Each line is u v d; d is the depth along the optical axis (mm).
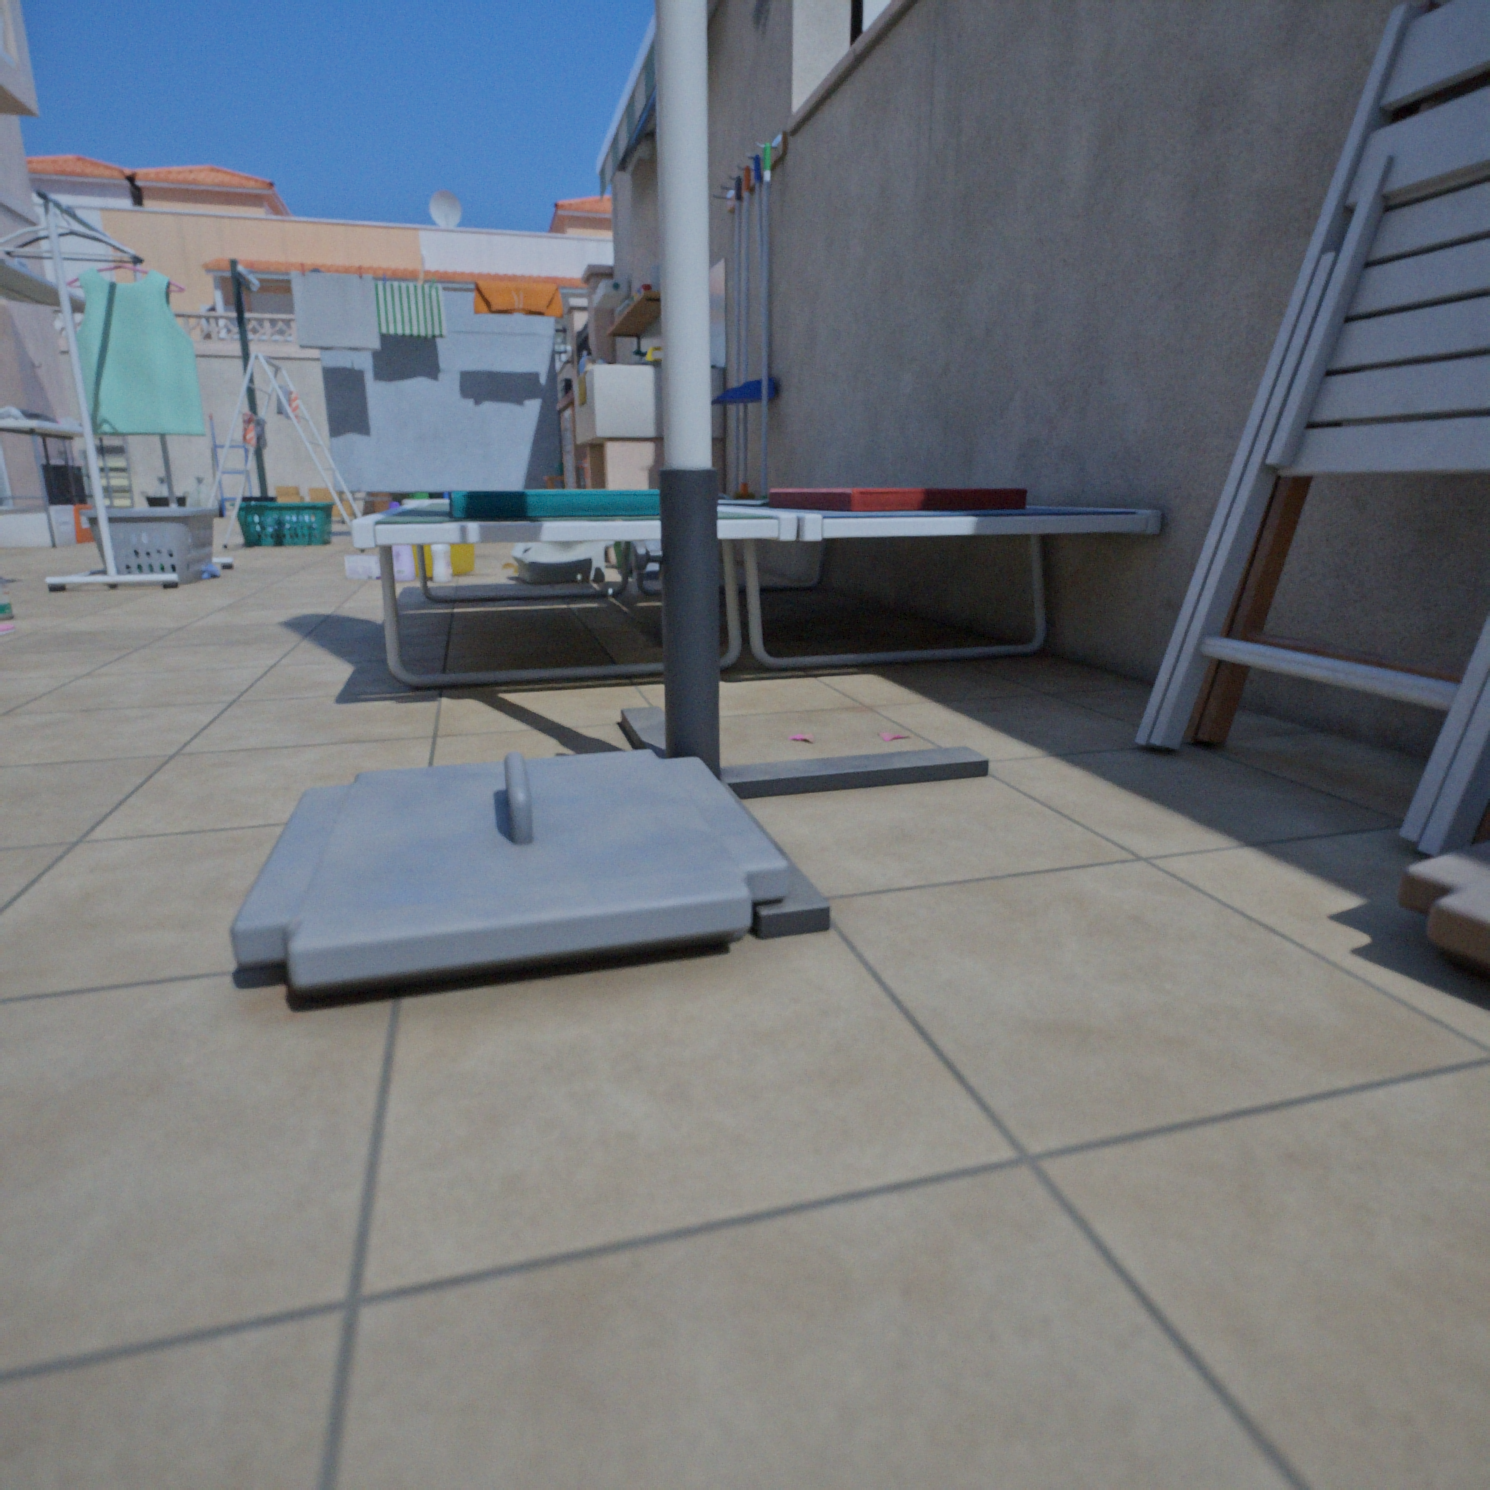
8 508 5698
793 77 3160
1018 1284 413
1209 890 813
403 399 6592
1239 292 1425
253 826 977
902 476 2579
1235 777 1126
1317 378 1106
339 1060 577
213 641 2169
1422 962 689
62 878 849
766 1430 349
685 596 980
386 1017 623
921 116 2331
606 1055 580
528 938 633
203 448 11505
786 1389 365
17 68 5784
